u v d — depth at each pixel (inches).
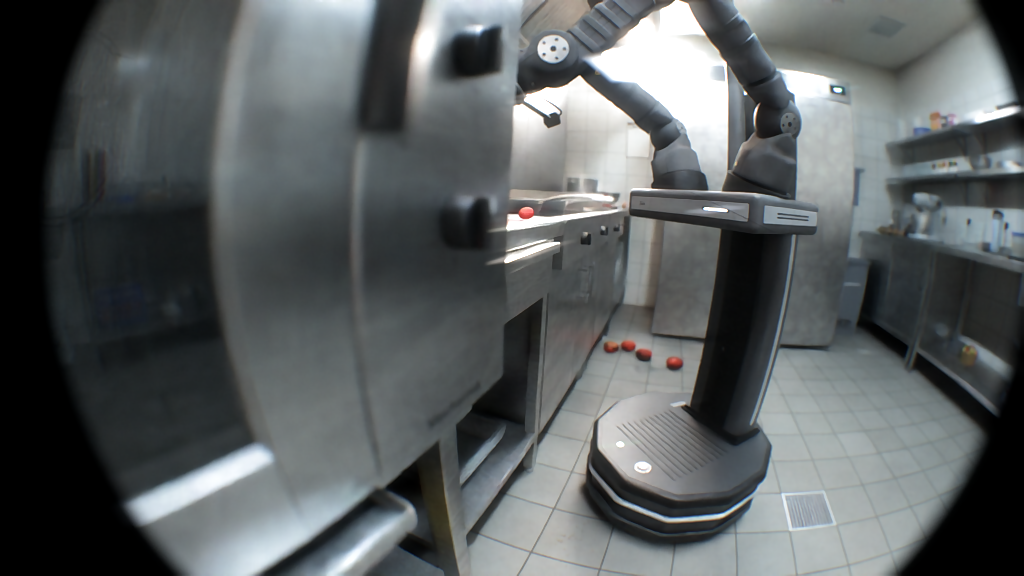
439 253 10.43
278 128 5.08
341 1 5.68
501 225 14.24
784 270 31.76
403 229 8.82
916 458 24.08
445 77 9.69
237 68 4.08
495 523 32.03
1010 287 23.35
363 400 7.77
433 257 10.16
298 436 5.50
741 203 24.60
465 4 9.94
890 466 26.26
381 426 8.06
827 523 22.50
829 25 73.07
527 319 42.48
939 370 45.32
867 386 52.24
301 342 5.87
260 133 4.73
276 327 5.31
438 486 15.67
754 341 33.77
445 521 15.98
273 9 4.27
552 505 35.71
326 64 5.80
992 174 29.90
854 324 83.09
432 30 8.73
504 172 14.05
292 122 5.35
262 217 5.00
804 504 27.75
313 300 6.21
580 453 46.78
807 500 28.21
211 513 2.89
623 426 39.63
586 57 21.74
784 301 32.50
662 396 46.64
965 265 43.64
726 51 22.87
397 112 4.21
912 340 52.99
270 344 5.15
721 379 37.66
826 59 91.66
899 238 65.79
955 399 30.95
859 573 11.75
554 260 40.69
